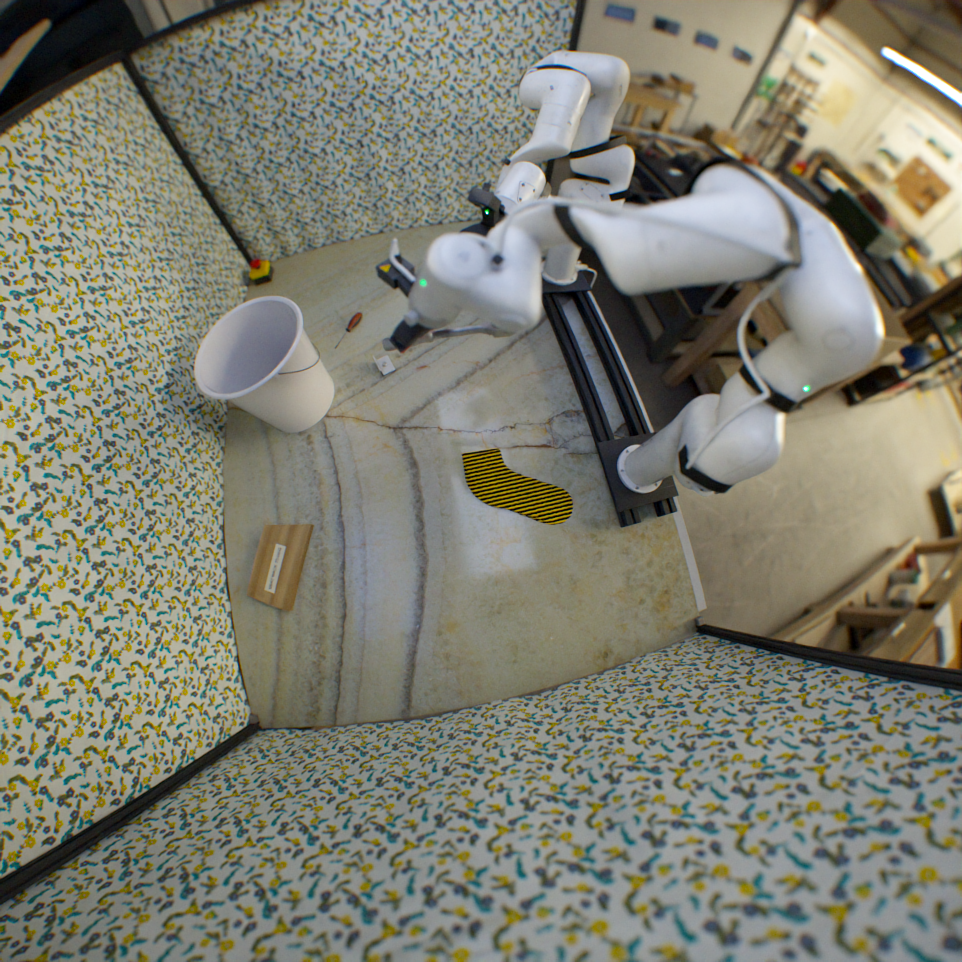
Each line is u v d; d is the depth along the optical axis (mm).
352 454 762
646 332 1871
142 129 324
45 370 253
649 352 1885
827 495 1750
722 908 103
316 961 94
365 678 626
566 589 706
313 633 644
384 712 608
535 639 673
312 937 117
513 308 334
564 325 860
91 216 282
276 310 609
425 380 826
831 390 1476
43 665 190
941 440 2101
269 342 691
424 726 572
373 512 728
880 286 1539
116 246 359
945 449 2073
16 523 201
